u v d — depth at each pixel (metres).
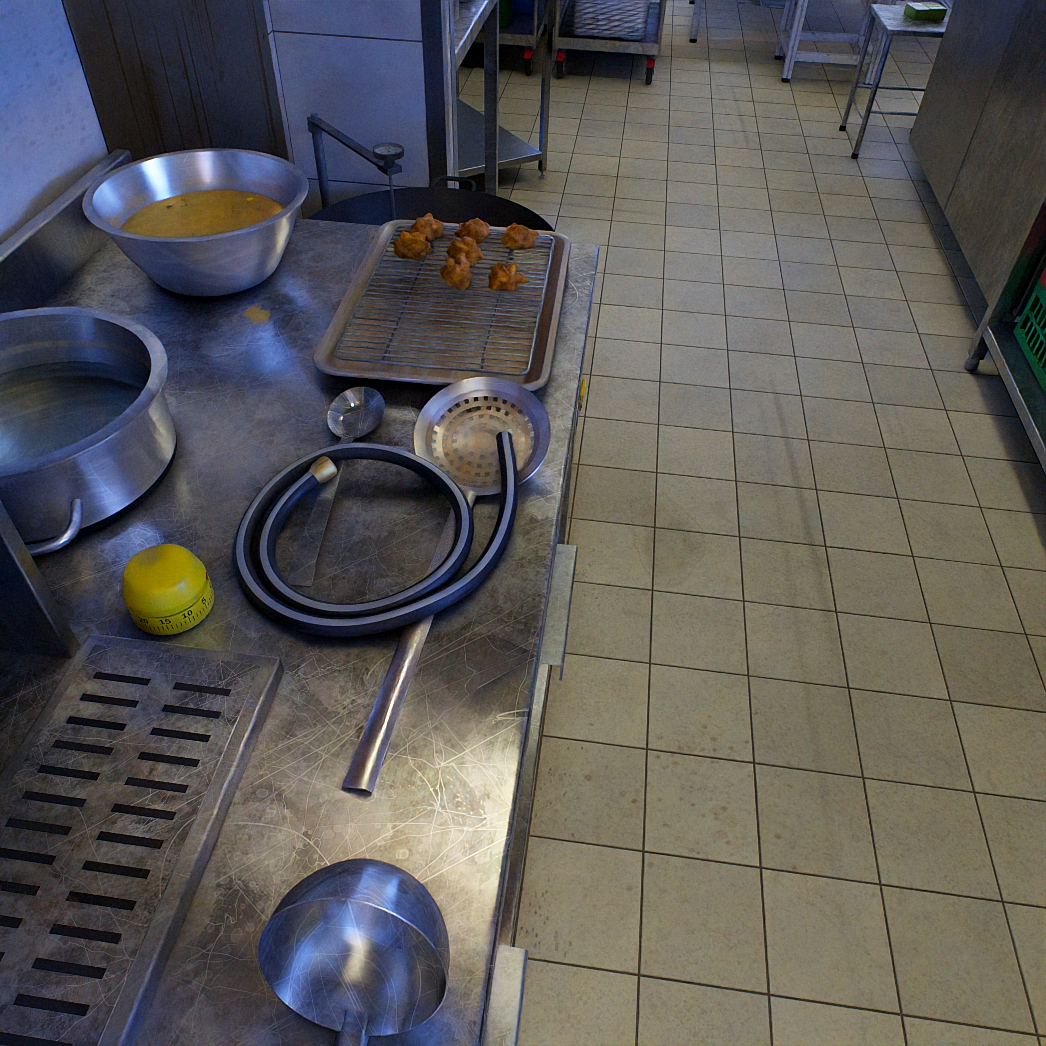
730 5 5.350
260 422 0.920
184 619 0.707
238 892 0.568
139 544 0.788
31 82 1.071
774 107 4.089
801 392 2.453
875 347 2.630
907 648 1.810
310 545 0.779
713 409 2.384
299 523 0.813
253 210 1.137
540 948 1.364
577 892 1.429
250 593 0.733
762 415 2.371
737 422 2.345
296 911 0.518
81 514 0.754
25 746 0.617
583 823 1.515
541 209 3.244
